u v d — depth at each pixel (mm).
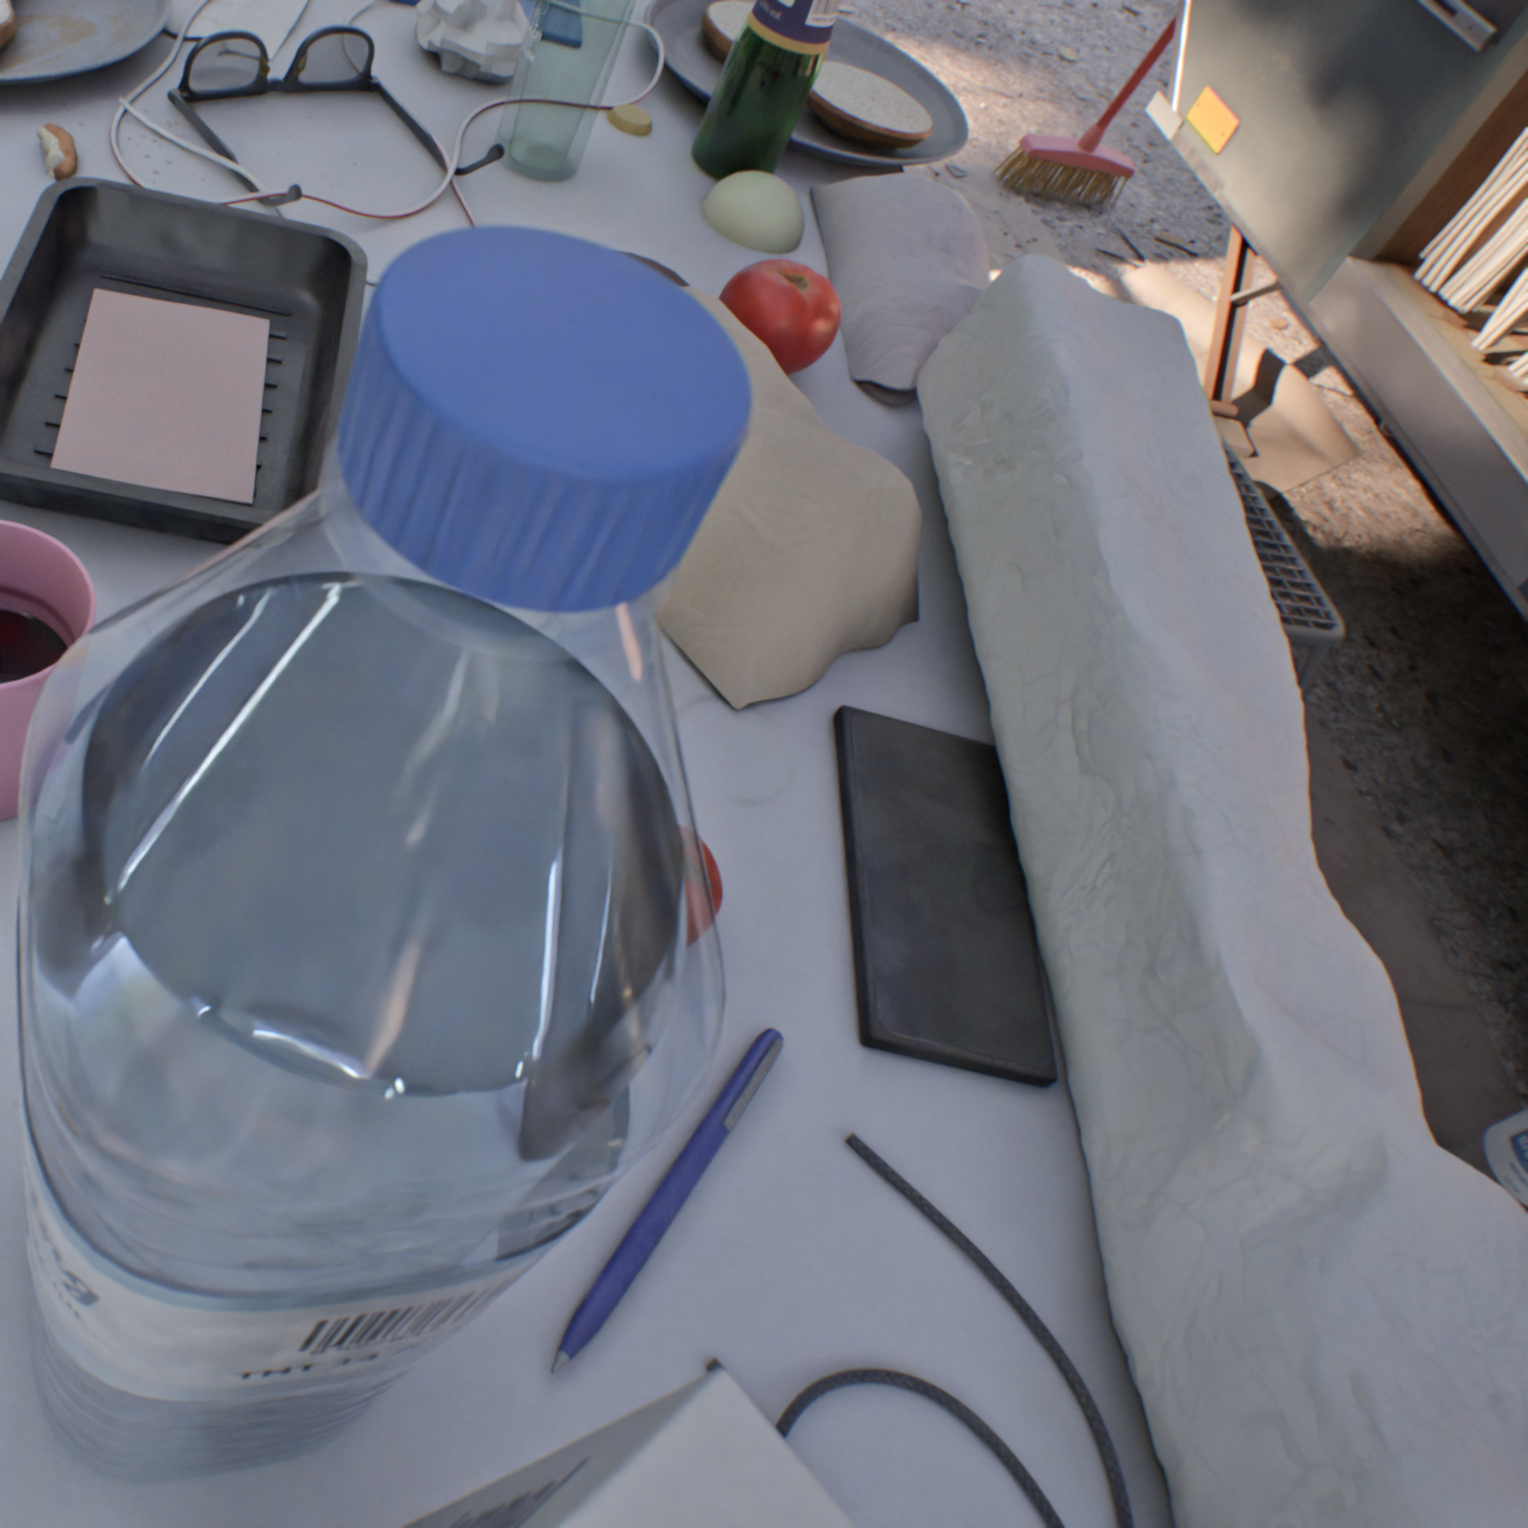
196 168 716
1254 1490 326
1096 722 465
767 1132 422
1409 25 1611
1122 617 467
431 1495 337
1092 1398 381
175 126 740
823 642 536
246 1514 326
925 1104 440
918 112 896
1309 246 1757
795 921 478
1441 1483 291
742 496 527
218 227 637
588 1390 361
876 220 768
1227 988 385
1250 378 2270
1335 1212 351
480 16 823
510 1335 367
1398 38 1628
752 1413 135
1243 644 478
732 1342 377
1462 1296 334
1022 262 587
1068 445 521
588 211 772
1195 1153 388
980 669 586
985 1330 393
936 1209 412
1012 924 485
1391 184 1621
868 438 683
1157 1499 369
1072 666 487
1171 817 421
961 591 619
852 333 734
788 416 553
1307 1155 361
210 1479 329
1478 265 1578
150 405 577
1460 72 1530
